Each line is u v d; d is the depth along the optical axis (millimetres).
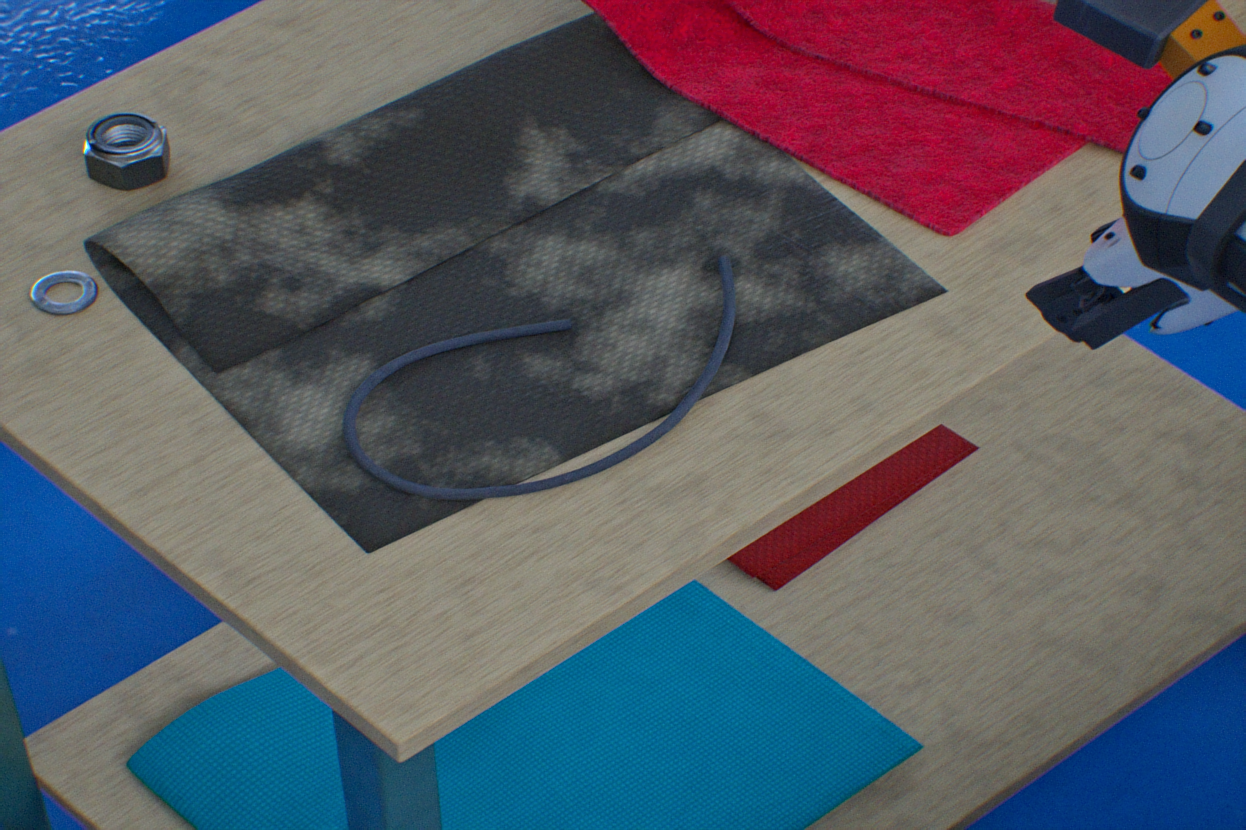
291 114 1697
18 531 2444
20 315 1602
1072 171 1667
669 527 1512
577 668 2078
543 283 1614
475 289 1612
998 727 2063
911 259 1626
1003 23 1726
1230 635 2117
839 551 2158
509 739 2030
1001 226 1641
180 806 2014
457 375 1574
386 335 1591
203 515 1517
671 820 2003
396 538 1507
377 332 1593
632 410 1558
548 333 1592
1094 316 1313
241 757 2025
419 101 1659
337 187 1640
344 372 1575
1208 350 2562
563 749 2027
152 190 1660
